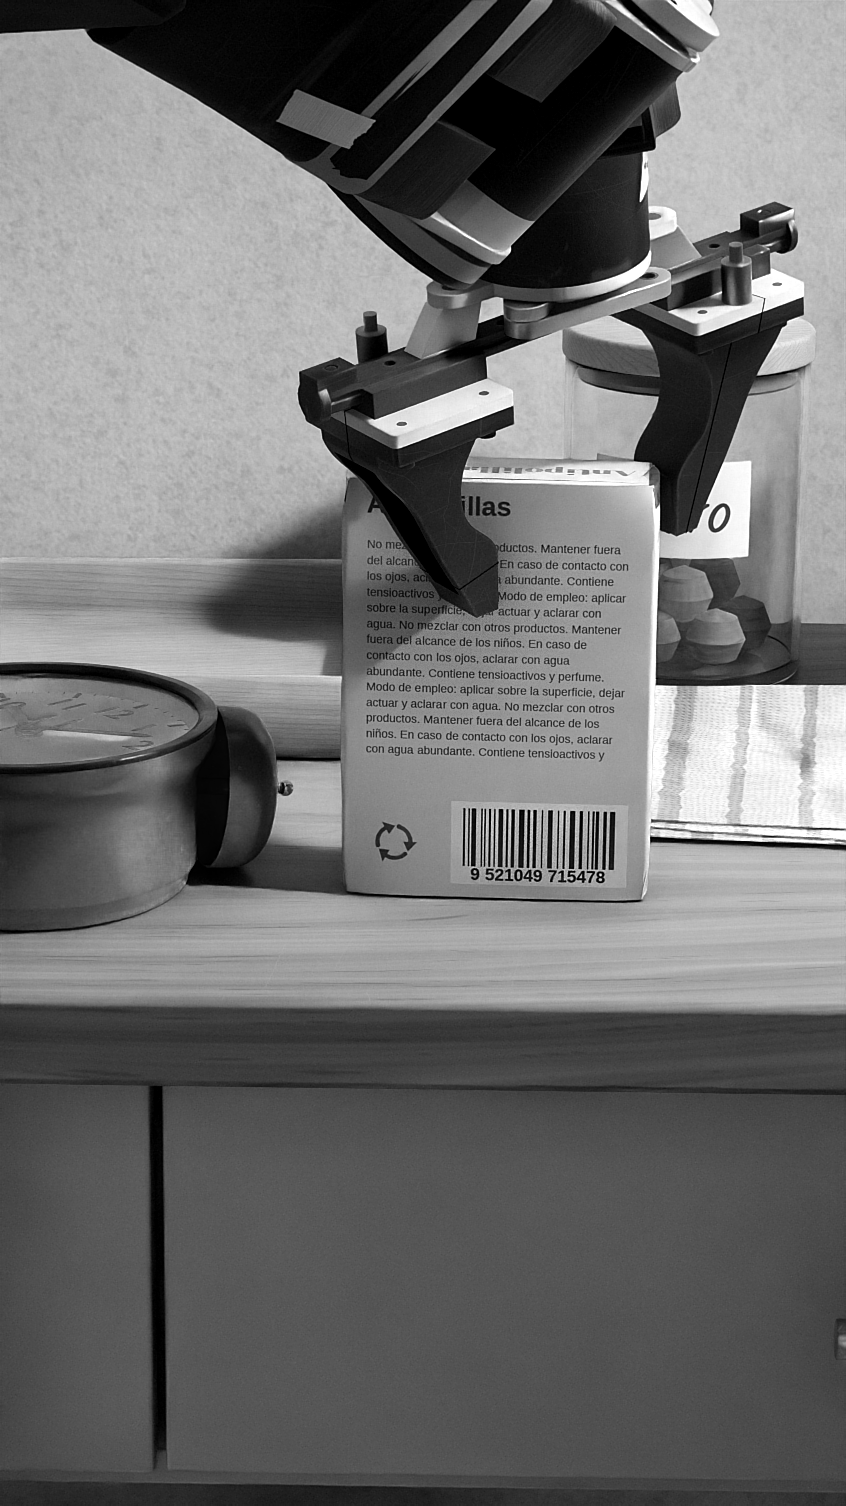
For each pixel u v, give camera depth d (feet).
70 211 4.817
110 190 4.809
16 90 4.774
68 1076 3.607
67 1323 3.767
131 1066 3.603
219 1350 3.774
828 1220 3.726
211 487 4.918
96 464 4.911
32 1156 3.716
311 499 4.921
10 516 4.932
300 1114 3.700
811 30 4.741
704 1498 5.329
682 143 4.783
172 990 3.601
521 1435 3.797
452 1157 3.711
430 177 2.665
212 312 4.852
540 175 2.777
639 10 2.721
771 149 4.784
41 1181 3.723
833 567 4.939
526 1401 3.786
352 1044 3.594
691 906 3.847
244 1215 3.731
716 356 3.757
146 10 2.293
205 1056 3.599
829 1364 3.770
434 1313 3.759
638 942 3.742
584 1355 3.771
